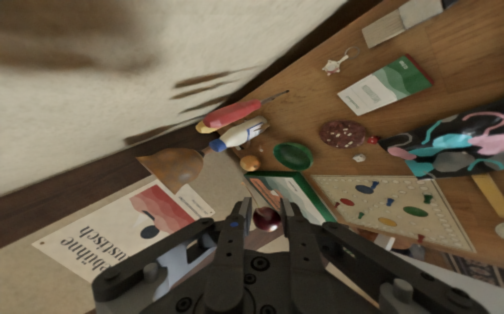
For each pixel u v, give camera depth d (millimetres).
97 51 116
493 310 315
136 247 553
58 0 77
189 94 307
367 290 73
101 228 514
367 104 264
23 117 153
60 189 480
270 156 583
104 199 529
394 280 60
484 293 339
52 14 82
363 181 394
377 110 277
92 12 89
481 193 263
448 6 166
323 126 355
